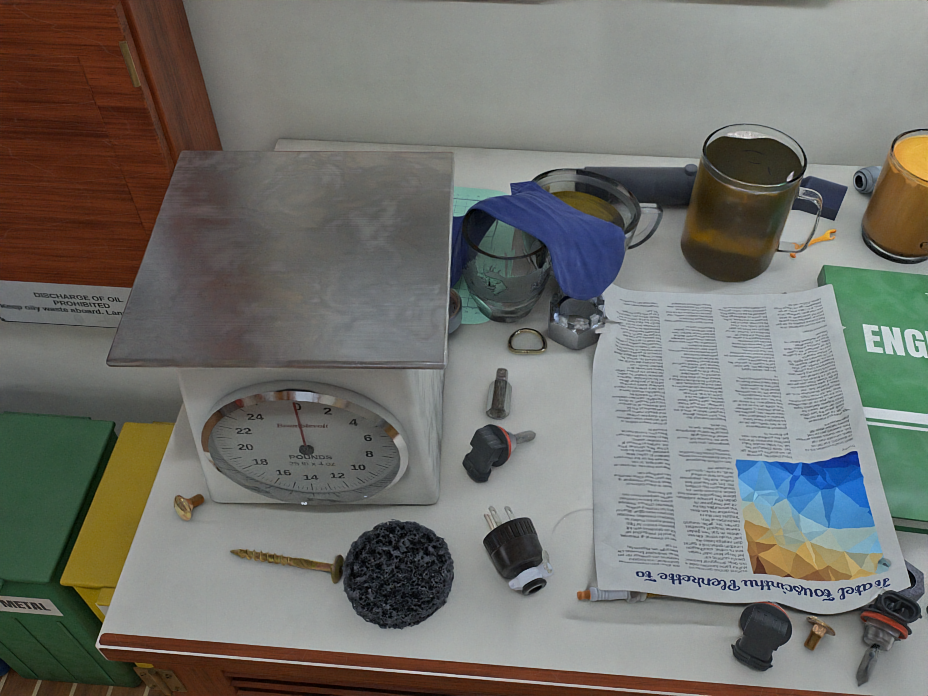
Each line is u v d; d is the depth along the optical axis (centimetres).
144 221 86.9
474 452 65.1
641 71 83.4
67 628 115.9
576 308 75.7
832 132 86.8
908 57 80.1
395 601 58.5
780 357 73.2
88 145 80.0
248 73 87.3
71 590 110.0
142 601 59.9
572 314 76.3
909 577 59.6
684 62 82.3
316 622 58.9
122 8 70.7
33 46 72.6
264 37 84.0
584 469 66.4
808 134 87.2
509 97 86.9
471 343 74.5
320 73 86.6
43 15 70.3
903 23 77.6
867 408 67.7
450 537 62.8
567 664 57.0
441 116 89.2
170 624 58.8
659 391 71.0
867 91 83.0
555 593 60.1
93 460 114.4
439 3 79.9
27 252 91.6
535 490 65.3
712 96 84.9
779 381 71.6
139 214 86.2
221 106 90.6
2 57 73.5
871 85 82.5
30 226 88.6
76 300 115.9
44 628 116.6
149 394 131.6
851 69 81.5
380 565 61.1
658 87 84.6
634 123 87.9
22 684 133.8
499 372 70.9
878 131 86.3
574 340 72.9
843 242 82.1
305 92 88.4
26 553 106.0
